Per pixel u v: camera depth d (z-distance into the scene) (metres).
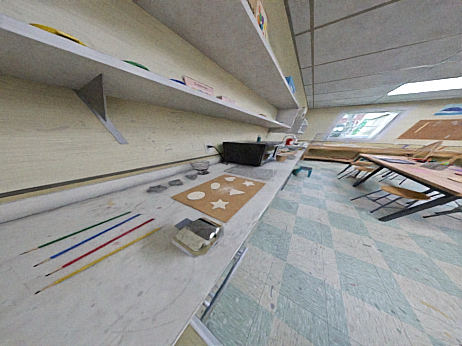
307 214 1.190
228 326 0.486
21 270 0.184
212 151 0.813
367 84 1.681
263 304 0.551
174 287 0.168
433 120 2.418
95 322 0.136
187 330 0.417
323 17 0.747
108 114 0.345
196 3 0.285
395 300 0.574
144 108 0.404
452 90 1.826
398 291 0.608
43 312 0.142
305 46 0.992
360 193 1.657
